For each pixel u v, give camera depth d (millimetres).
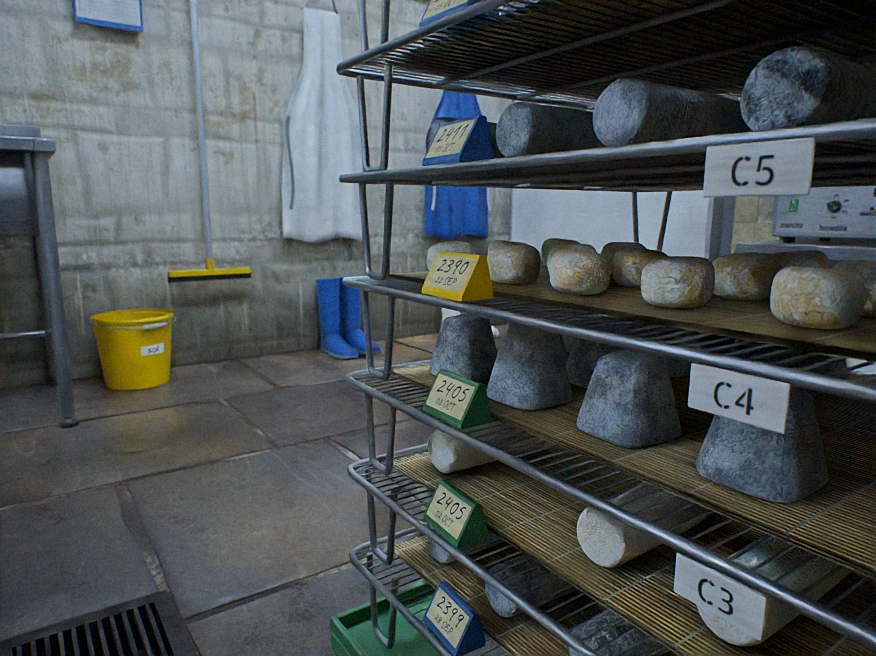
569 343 772
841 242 1995
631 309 424
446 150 497
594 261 482
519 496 623
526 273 555
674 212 2643
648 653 521
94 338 2464
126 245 2477
